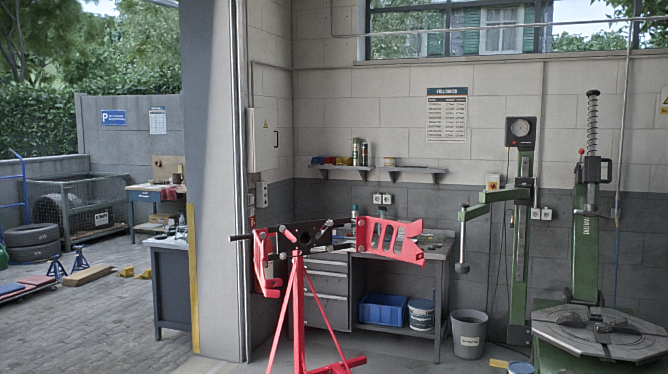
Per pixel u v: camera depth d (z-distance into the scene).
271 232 2.934
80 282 5.490
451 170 4.027
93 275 5.650
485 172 3.940
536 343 2.855
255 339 3.965
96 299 5.079
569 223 3.783
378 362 3.761
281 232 2.982
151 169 7.771
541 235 3.861
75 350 3.961
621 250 3.688
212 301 3.758
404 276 4.277
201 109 3.571
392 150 4.168
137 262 6.382
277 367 3.687
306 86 4.350
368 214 4.313
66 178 7.758
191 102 3.591
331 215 4.431
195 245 3.741
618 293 3.732
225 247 3.656
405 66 4.008
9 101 10.368
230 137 3.521
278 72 4.132
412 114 4.073
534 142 3.188
